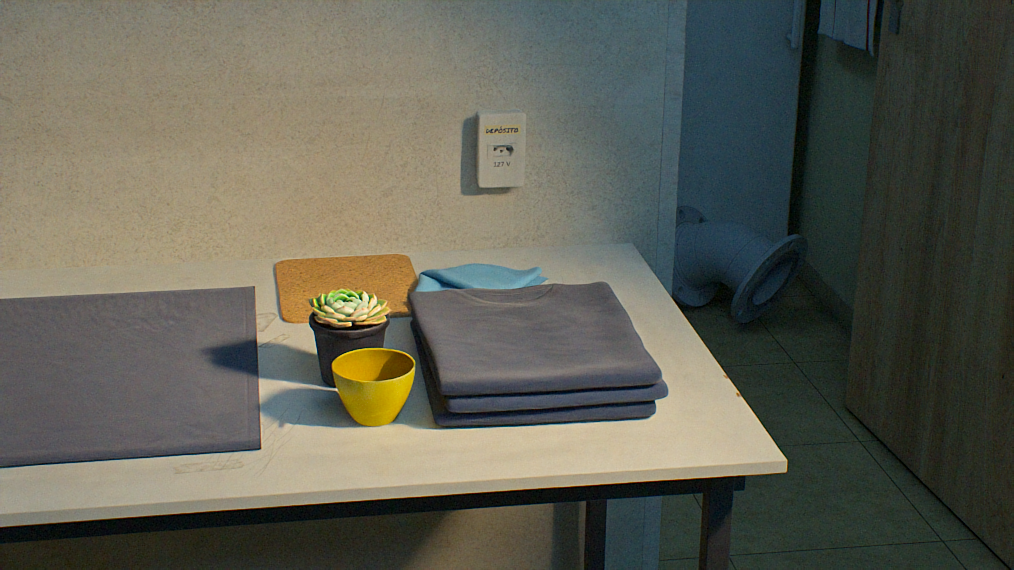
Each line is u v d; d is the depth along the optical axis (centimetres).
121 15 229.0
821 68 441.6
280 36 233.8
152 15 229.7
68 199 237.2
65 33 228.7
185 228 241.6
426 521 266.0
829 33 415.9
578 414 191.2
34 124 232.5
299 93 237.2
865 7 393.5
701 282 437.0
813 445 364.7
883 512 336.1
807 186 456.7
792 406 384.0
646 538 274.1
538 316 208.6
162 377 202.4
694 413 195.3
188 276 237.6
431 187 245.7
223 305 225.6
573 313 210.2
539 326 205.6
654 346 214.7
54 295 229.8
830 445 364.9
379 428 190.3
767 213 456.0
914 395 347.8
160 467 180.5
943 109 326.6
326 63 236.3
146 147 236.3
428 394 198.3
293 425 190.9
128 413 192.5
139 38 230.6
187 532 259.5
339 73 237.1
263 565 263.9
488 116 239.7
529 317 208.4
